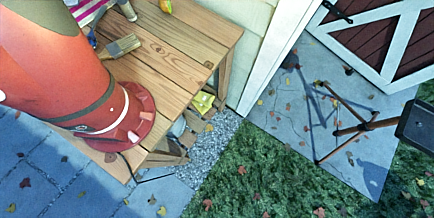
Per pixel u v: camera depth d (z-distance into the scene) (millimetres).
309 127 1352
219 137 1311
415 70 1211
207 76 499
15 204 1141
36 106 233
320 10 1411
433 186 1251
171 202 1165
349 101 1429
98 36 530
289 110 1388
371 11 1172
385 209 1165
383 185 1238
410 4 1019
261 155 1280
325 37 1520
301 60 1538
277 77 1478
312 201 1195
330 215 1173
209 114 1075
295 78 1481
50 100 237
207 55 520
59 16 204
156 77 493
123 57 510
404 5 1040
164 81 490
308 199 1198
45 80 217
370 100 1437
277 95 1427
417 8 1007
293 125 1353
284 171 1228
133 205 1153
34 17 185
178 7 574
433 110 684
